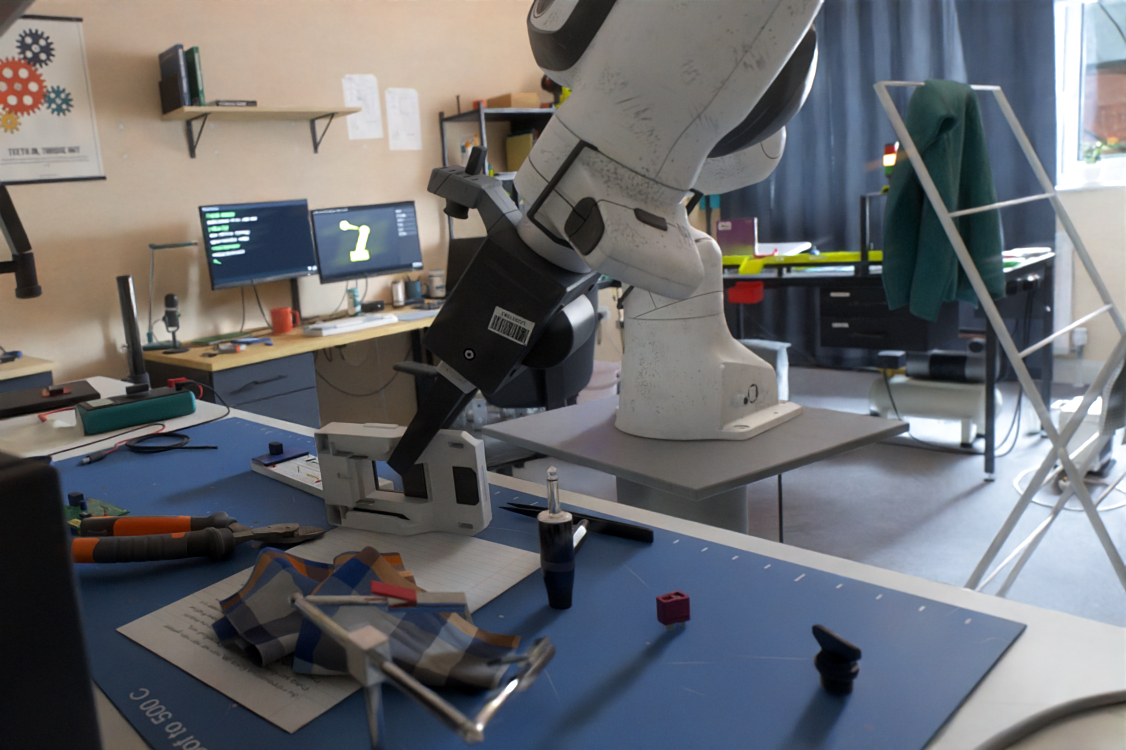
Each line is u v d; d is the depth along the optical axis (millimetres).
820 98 4492
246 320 3439
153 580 570
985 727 337
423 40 3927
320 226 3334
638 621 446
